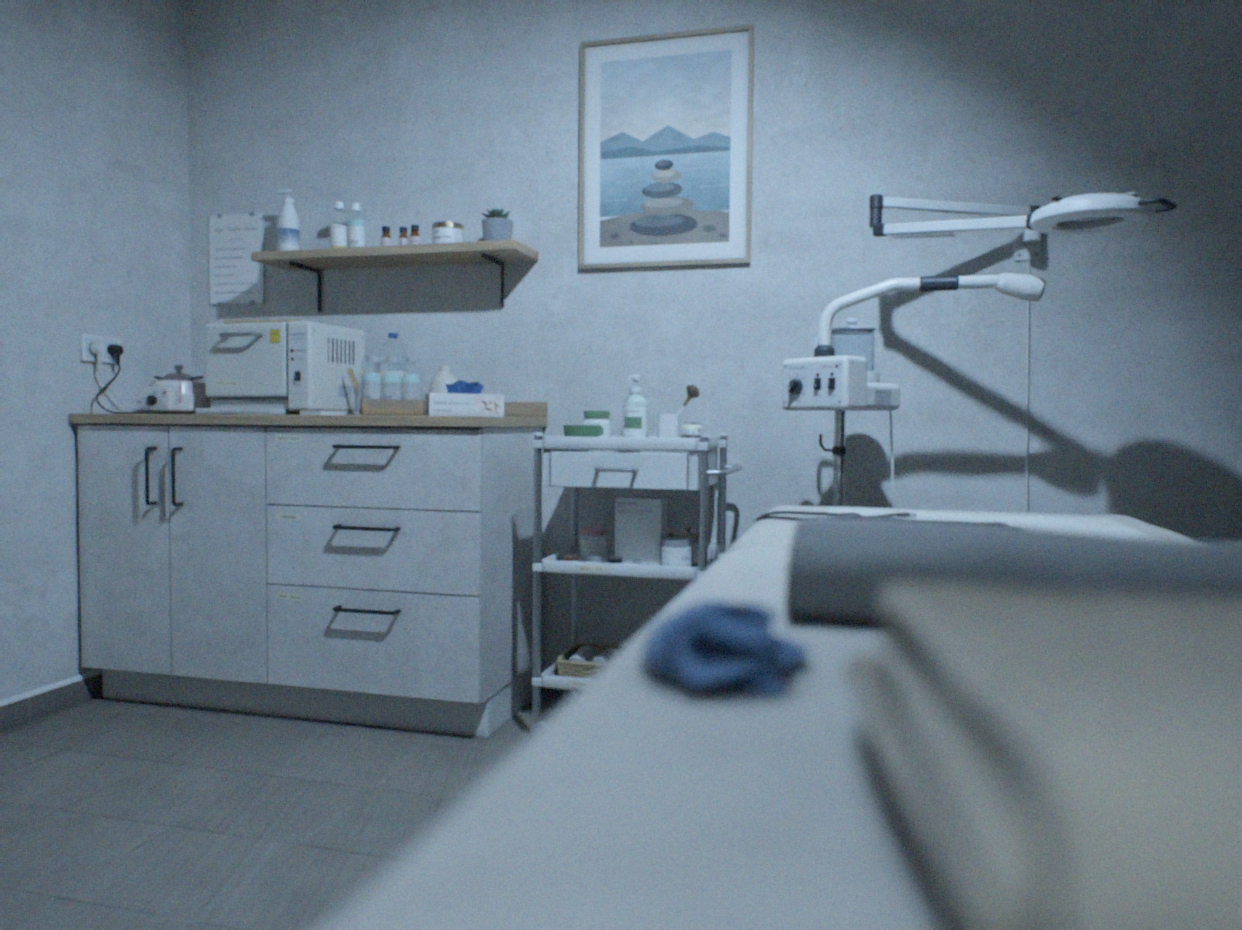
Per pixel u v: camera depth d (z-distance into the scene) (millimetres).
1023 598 399
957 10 2528
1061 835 203
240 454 2589
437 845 362
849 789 414
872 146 2600
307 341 2655
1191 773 206
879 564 742
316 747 2416
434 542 2443
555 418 2878
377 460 2478
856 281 2626
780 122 2664
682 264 2734
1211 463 2410
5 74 2506
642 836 369
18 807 2029
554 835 368
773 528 1457
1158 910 187
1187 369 2416
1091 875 194
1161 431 2438
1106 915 190
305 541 2545
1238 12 2355
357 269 3038
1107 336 2463
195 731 2532
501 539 2559
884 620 455
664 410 2786
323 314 3077
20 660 2585
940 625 344
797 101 2649
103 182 2836
